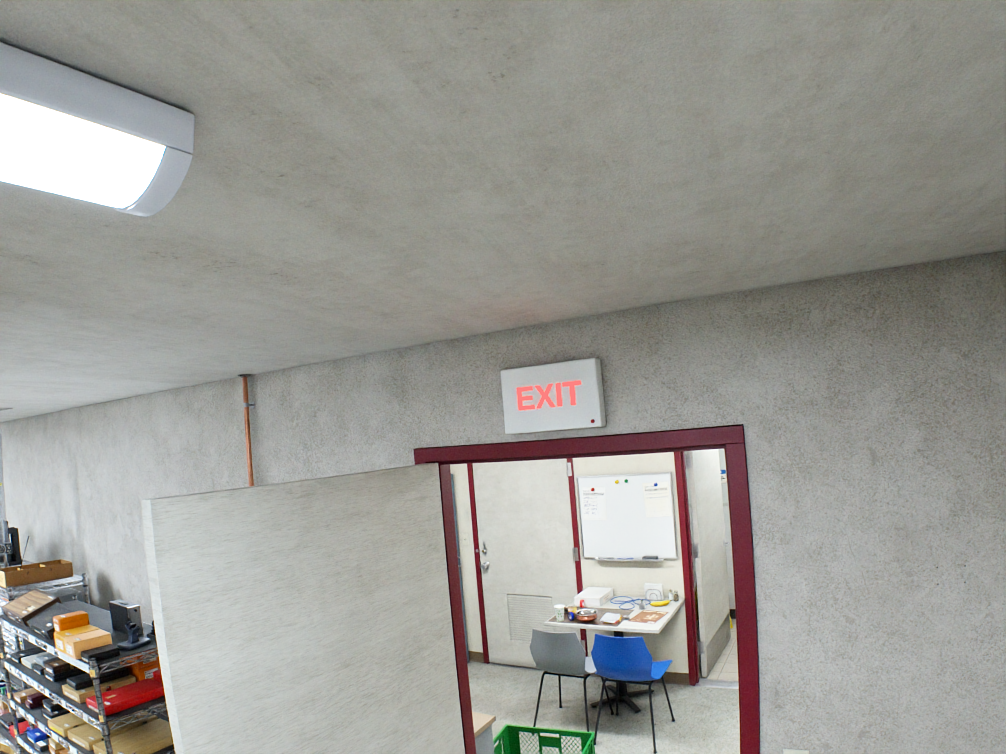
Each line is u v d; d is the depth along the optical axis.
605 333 1.790
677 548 4.713
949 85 0.545
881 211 0.967
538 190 0.803
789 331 1.540
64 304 1.105
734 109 0.605
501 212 0.877
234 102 0.512
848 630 1.436
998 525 1.273
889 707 1.369
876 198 0.900
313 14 0.410
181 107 0.505
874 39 0.473
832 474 1.477
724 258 1.239
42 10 0.345
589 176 0.768
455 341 2.047
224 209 0.756
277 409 2.474
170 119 0.491
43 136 0.404
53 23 0.360
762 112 0.613
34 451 3.817
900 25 0.449
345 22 0.425
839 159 0.743
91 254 0.849
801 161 0.748
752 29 0.465
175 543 1.221
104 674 2.224
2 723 2.984
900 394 1.403
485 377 1.986
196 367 2.181
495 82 0.532
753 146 0.699
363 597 1.673
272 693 1.368
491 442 1.969
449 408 2.052
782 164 0.757
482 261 1.130
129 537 3.092
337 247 0.967
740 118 0.626
